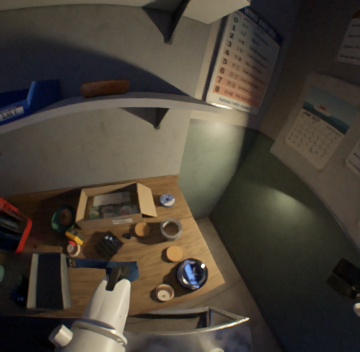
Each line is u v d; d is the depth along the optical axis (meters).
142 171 0.672
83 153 0.450
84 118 0.356
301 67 0.336
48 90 0.160
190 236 0.575
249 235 0.974
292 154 0.577
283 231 0.660
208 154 0.792
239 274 1.066
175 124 0.548
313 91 0.340
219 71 0.418
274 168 0.722
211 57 0.366
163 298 0.326
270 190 0.768
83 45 0.164
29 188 0.365
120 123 0.443
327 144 0.359
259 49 0.345
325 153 0.379
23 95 0.122
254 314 0.660
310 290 0.336
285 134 0.596
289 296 0.467
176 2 0.123
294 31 0.226
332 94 0.247
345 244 0.237
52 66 0.151
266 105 0.649
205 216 1.595
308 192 0.502
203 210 1.427
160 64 0.333
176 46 0.294
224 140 0.754
